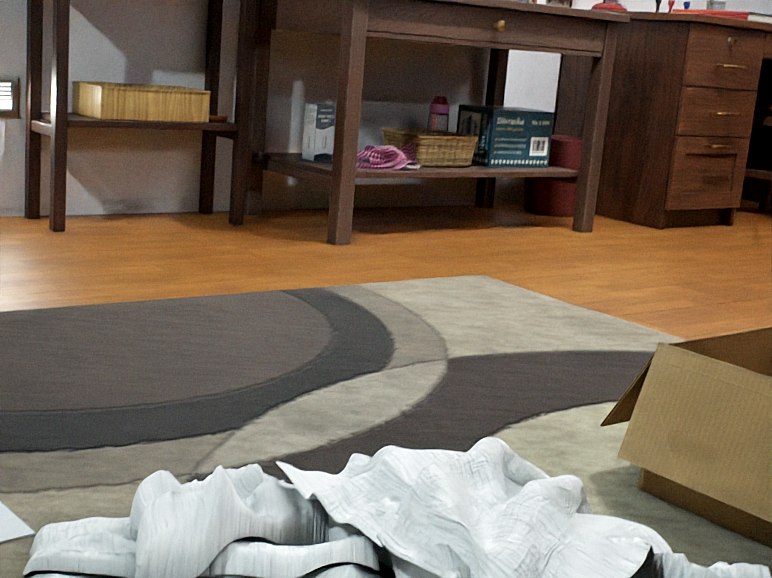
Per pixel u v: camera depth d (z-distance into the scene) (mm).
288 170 3314
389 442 1594
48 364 1820
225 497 1091
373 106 3816
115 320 2121
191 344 2003
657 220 3954
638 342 2288
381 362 1990
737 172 4107
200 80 3407
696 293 2879
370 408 1735
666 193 3921
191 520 1076
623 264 3206
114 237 2973
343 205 3109
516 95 4199
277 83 3571
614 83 4070
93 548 1117
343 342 2101
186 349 1969
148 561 1037
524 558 958
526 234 3597
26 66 3060
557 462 1571
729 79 3957
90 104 3042
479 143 3646
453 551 996
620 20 3568
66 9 2867
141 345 1971
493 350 2133
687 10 4177
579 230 3731
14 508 1281
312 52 3623
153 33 3283
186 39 3350
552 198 4029
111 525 1198
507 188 4279
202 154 3435
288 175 3316
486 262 3061
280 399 1742
